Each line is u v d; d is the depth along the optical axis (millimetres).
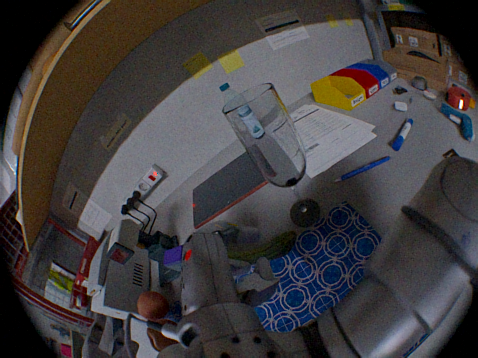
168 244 361
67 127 211
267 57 413
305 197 275
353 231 189
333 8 264
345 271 163
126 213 508
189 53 332
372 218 182
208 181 475
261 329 59
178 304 258
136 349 100
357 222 192
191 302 76
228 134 561
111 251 211
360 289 53
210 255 108
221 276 95
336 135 319
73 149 318
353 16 282
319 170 291
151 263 398
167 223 481
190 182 564
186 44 308
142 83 335
